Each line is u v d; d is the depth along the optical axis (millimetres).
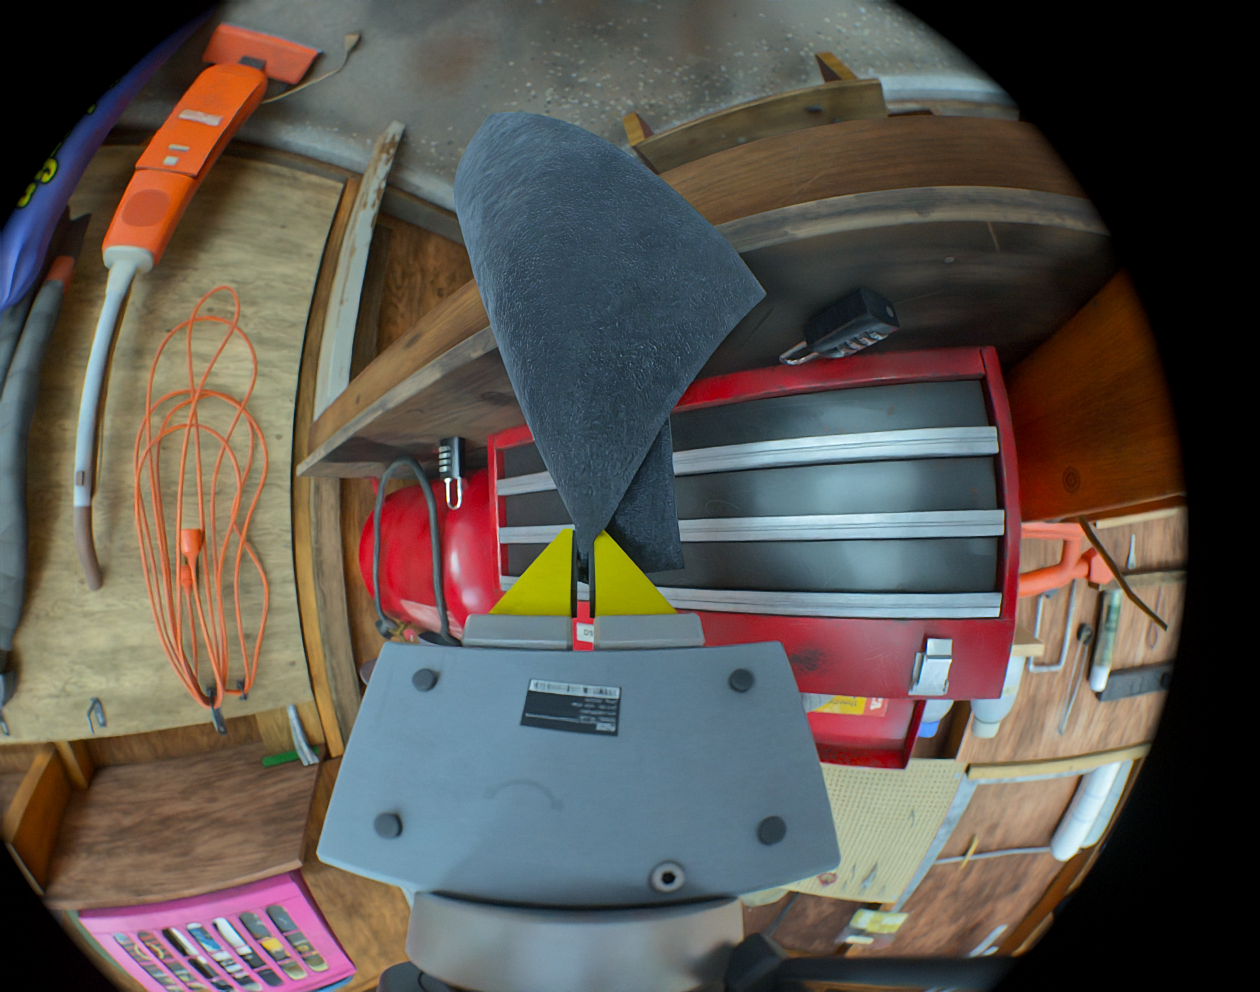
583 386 130
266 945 212
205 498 484
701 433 302
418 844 56
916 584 192
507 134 121
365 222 537
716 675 85
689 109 520
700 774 66
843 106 249
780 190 117
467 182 142
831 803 519
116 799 240
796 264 124
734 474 286
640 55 369
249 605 544
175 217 253
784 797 58
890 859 396
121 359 321
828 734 433
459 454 458
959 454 161
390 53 308
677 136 453
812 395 238
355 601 813
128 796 264
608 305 125
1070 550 182
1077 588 211
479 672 90
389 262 837
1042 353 91
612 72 430
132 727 326
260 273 506
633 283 125
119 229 174
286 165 493
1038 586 225
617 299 125
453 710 81
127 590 361
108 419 321
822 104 267
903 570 199
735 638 278
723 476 292
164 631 390
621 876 51
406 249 871
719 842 54
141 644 372
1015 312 82
